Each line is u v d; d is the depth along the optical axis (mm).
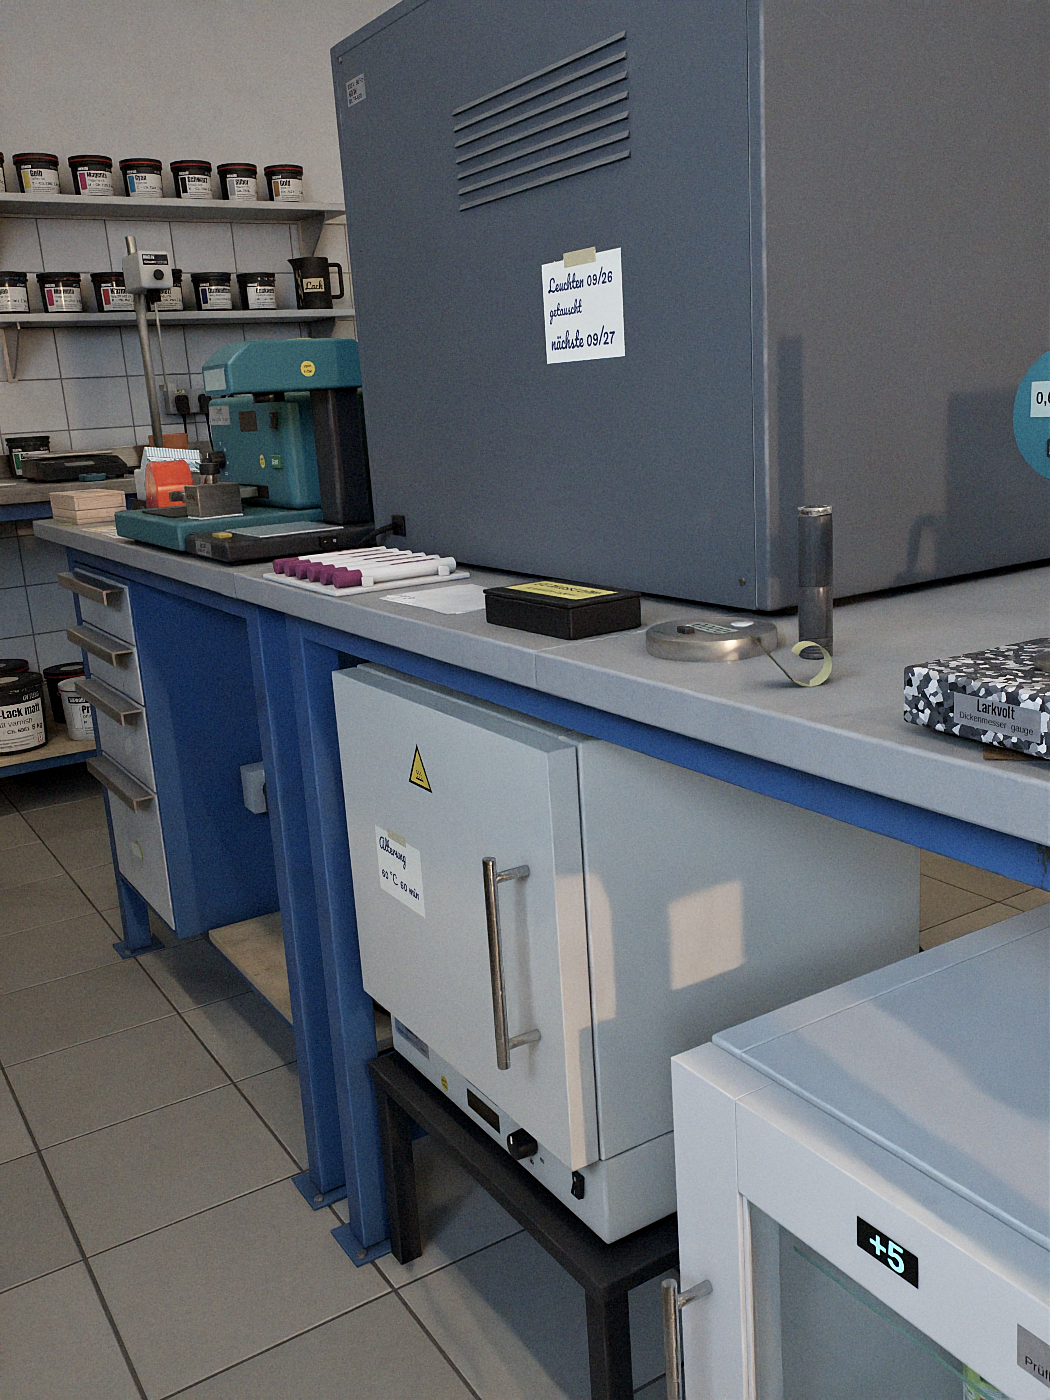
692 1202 985
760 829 1197
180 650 2120
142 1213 1742
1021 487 1084
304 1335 1495
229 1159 1851
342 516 1620
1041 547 1111
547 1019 1136
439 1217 1689
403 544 1471
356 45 1353
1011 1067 926
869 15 908
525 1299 1529
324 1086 1716
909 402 996
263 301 4047
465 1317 1506
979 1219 773
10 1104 2042
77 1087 2079
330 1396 1403
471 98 1180
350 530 1576
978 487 1055
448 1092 1440
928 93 951
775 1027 1001
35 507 3335
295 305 4276
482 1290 1548
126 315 3767
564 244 1096
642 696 803
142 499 2417
